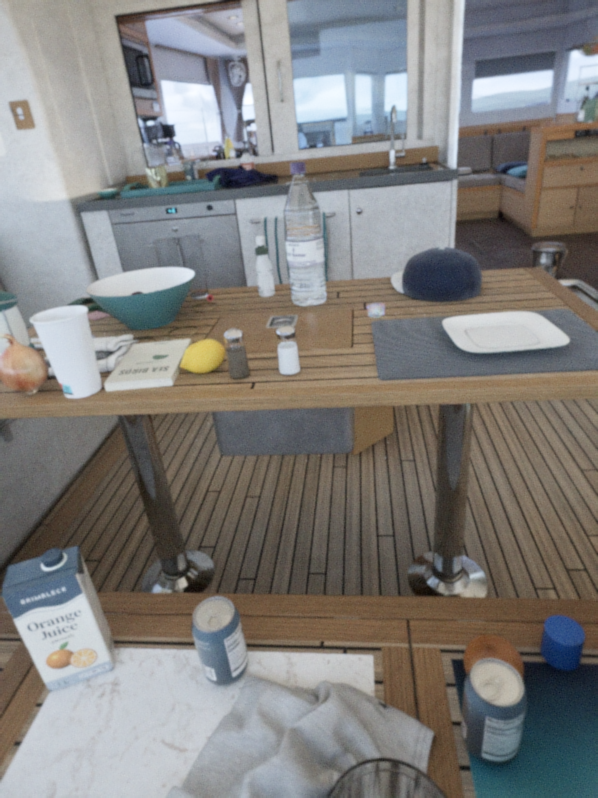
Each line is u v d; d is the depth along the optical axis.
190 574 1.465
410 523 1.601
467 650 0.680
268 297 1.338
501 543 1.493
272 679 0.715
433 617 0.783
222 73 5.504
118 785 0.616
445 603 0.803
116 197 2.405
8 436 1.601
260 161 2.636
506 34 5.886
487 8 5.341
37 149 2.111
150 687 0.722
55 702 0.716
